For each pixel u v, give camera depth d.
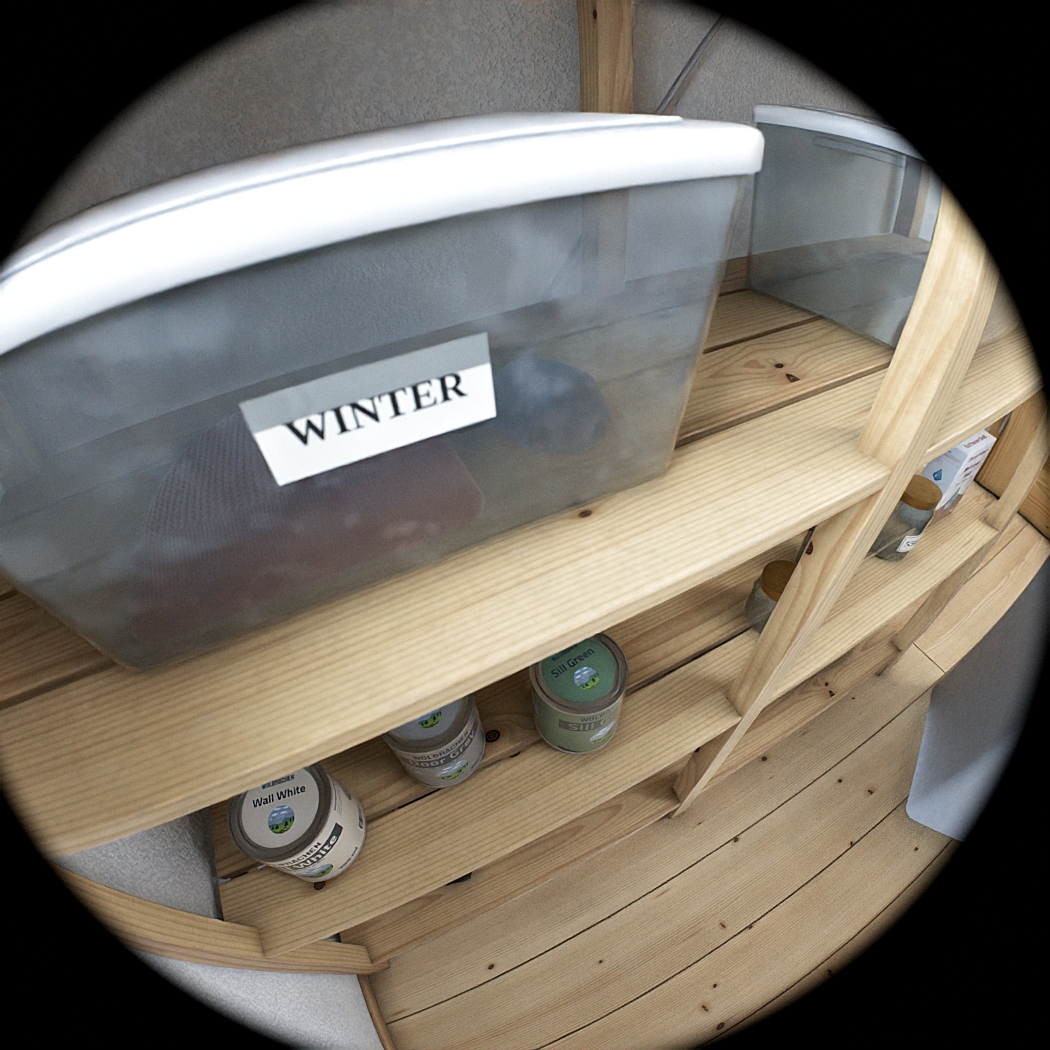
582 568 0.277
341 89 0.377
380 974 0.801
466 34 0.383
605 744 0.588
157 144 0.343
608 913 0.848
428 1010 0.753
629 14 0.371
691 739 0.581
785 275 0.584
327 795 0.465
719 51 0.467
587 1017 0.726
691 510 0.301
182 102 0.330
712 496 0.309
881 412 0.304
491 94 0.426
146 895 0.393
